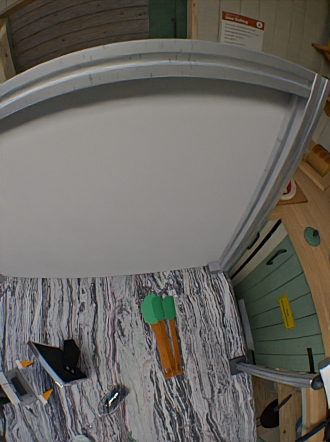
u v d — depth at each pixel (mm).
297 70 125
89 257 504
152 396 388
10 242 399
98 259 520
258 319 810
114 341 503
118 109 199
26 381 258
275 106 204
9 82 105
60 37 780
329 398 77
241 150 270
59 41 804
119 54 119
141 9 730
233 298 583
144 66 132
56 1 488
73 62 115
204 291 605
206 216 407
